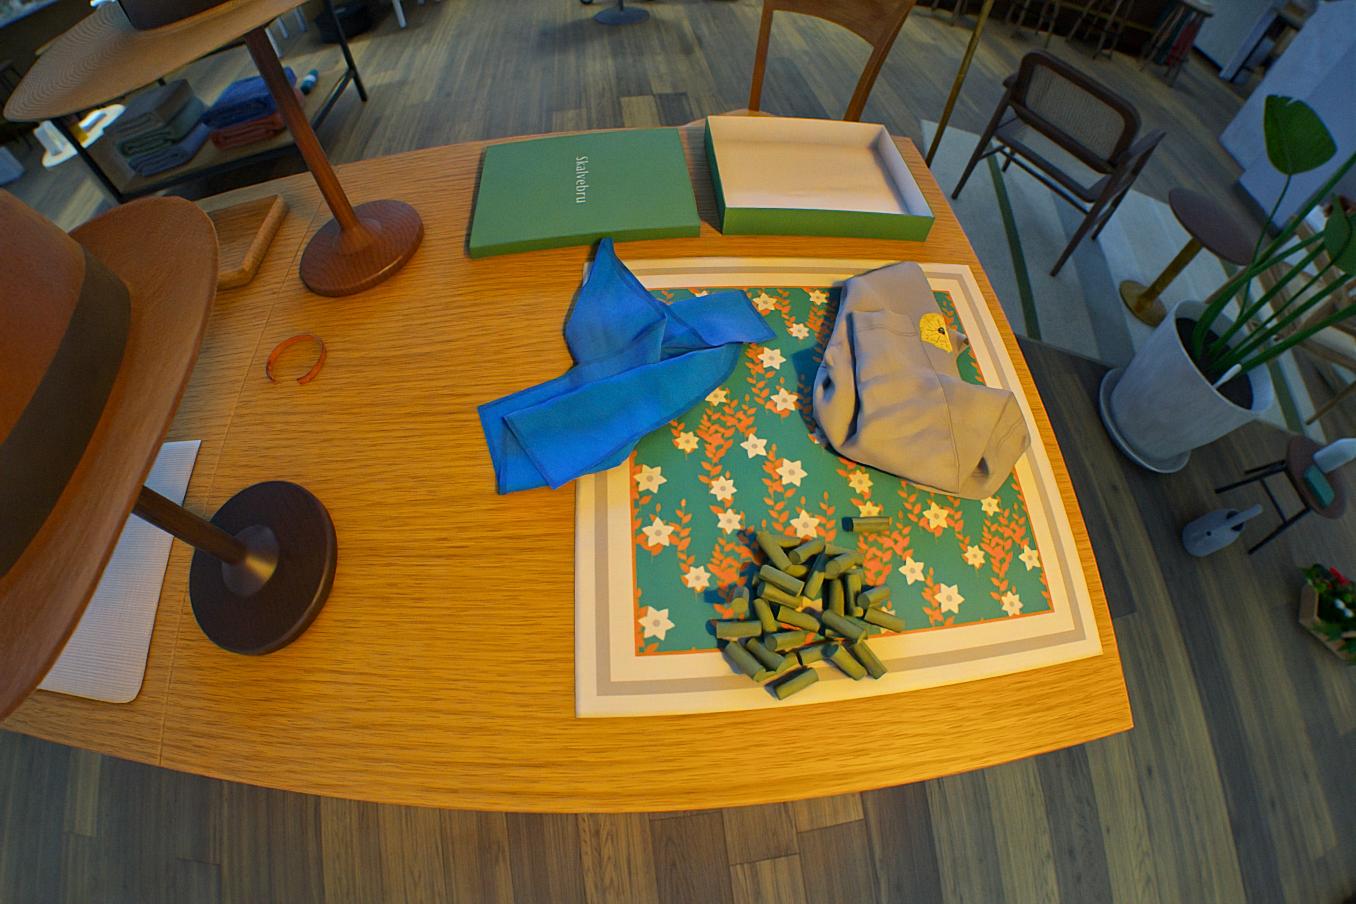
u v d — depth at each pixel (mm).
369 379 479
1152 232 1999
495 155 602
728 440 448
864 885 1019
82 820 991
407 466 440
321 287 515
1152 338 1309
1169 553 1333
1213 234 1338
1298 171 929
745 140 635
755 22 2762
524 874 1040
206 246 218
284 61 2847
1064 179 1552
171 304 211
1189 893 919
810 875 1036
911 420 427
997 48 2832
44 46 2328
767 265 534
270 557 377
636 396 452
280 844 1031
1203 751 1077
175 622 377
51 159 1757
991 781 1103
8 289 135
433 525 418
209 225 222
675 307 500
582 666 372
